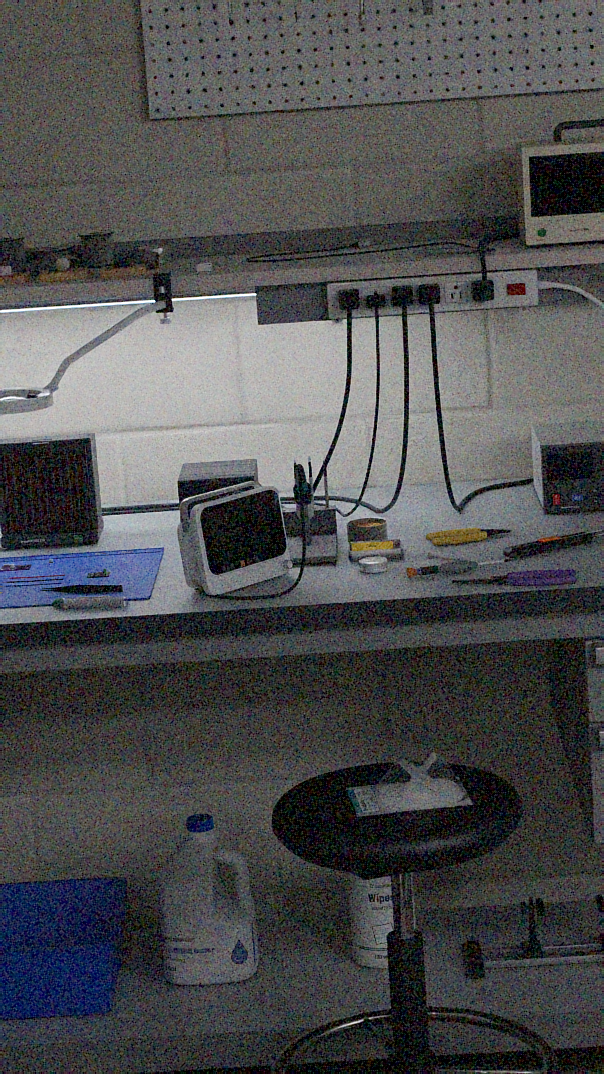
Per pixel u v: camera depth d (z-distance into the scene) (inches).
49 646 132.88
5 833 164.92
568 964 153.16
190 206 155.49
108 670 162.34
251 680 162.34
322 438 158.68
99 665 133.08
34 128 154.52
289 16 151.85
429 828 125.73
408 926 132.01
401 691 162.38
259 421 158.58
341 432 158.58
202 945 153.05
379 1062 157.56
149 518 154.54
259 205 155.42
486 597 130.44
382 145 154.47
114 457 159.13
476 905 165.64
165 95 153.02
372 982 152.53
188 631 131.06
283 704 162.68
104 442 158.92
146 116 154.26
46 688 162.64
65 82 153.86
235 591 134.59
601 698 132.90
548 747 163.10
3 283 146.82
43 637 131.24
